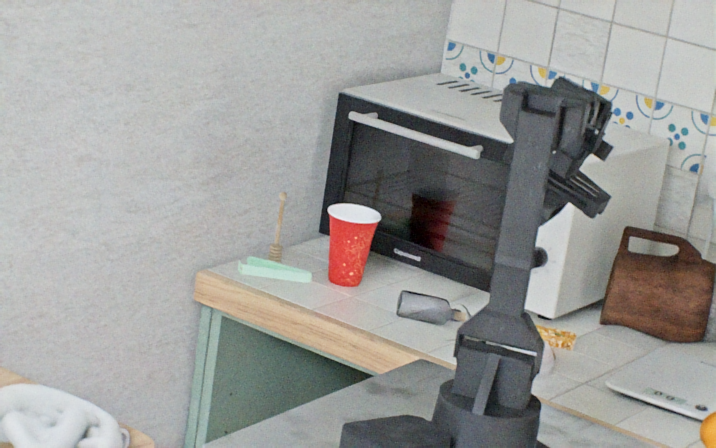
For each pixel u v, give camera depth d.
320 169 3.084
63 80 2.522
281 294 2.824
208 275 2.856
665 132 3.067
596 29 3.109
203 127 2.800
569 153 2.536
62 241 2.612
